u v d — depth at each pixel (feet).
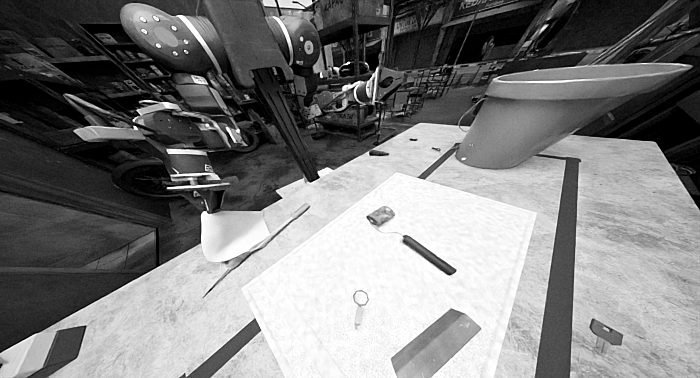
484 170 1.508
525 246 0.890
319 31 5.029
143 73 8.091
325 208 1.363
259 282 0.916
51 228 3.078
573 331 0.620
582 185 1.207
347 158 6.549
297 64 1.328
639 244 0.836
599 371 0.540
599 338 0.593
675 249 0.797
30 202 2.764
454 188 1.360
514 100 1.014
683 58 3.428
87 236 3.499
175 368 0.679
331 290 0.835
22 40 5.713
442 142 2.102
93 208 3.394
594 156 1.468
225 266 0.977
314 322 0.736
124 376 0.679
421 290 0.784
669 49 8.547
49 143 3.620
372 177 1.651
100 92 7.141
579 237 0.903
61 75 4.742
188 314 0.839
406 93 17.593
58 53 6.289
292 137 1.740
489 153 1.361
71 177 3.402
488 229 1.001
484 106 1.233
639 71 0.925
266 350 0.688
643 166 1.287
